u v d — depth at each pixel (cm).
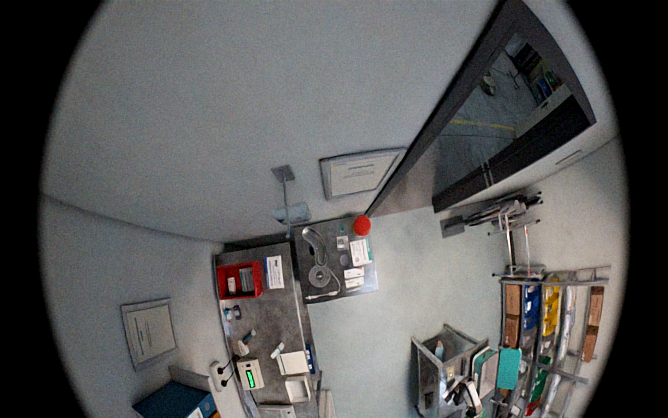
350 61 21.7
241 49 16.1
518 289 161.3
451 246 207.8
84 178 13.2
